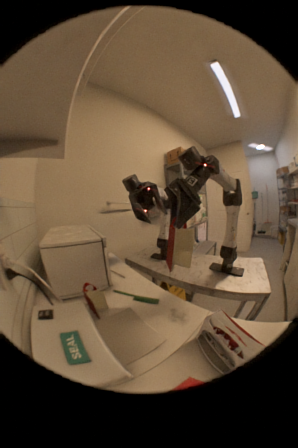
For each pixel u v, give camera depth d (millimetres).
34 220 502
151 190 423
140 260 676
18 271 181
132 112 1123
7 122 63
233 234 383
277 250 1101
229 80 562
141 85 920
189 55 417
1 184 164
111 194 918
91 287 349
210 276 398
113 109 960
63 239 346
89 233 464
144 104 1266
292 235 576
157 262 634
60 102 90
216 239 2371
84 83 228
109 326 169
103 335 133
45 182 593
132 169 1071
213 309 705
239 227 1922
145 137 1220
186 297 1047
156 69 675
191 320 198
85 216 769
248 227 1742
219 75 537
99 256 395
